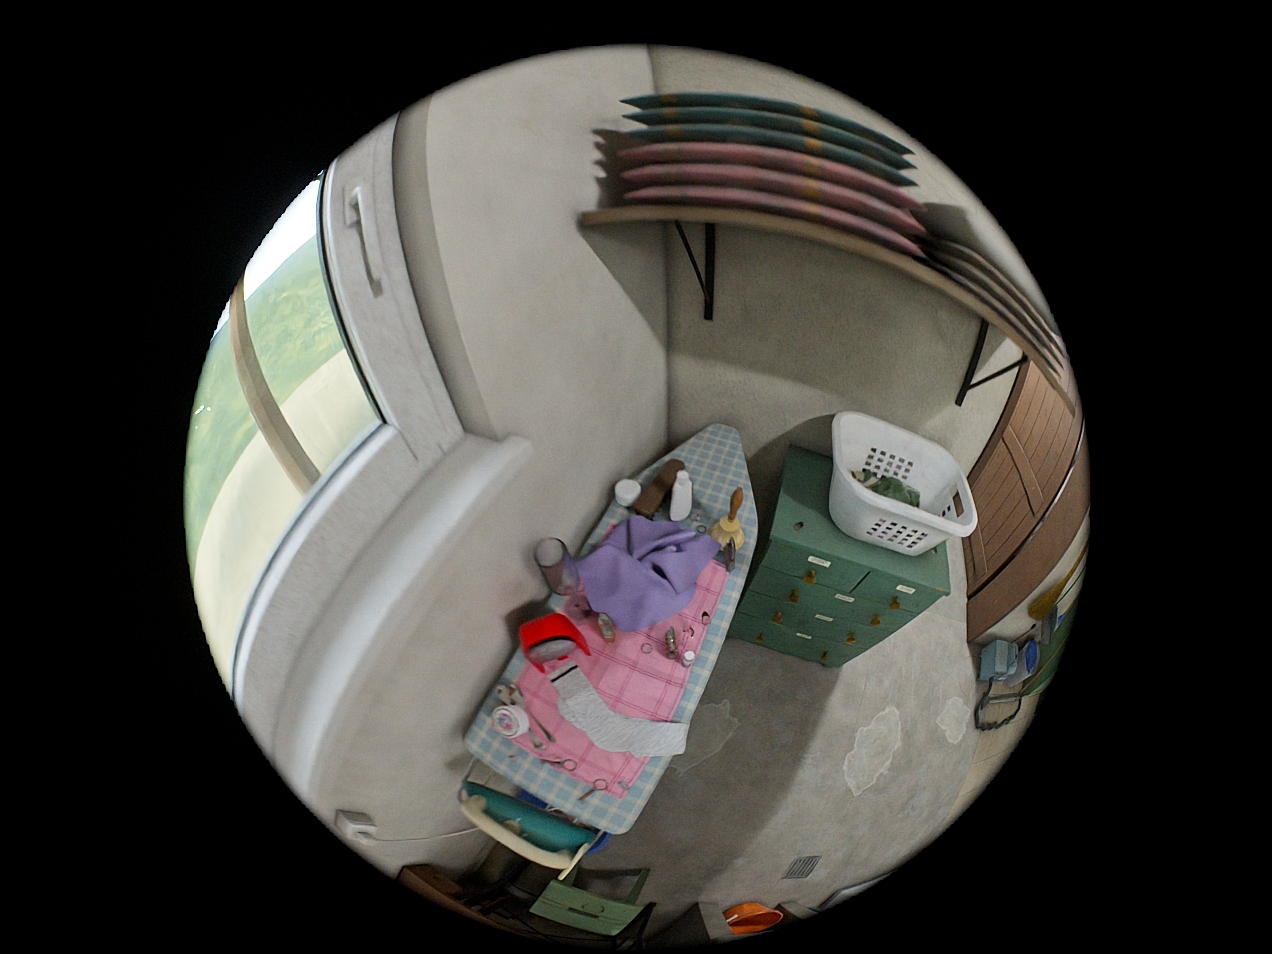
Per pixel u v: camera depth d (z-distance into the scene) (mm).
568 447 632
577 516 751
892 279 481
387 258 231
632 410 850
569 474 666
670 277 763
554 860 248
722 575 686
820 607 902
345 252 163
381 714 306
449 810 455
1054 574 462
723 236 617
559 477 635
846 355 695
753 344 809
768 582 926
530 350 447
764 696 1219
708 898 516
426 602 389
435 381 387
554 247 392
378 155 97
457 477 416
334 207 103
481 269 305
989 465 1313
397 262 247
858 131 117
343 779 189
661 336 868
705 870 660
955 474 622
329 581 288
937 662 1105
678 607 643
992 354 403
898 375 644
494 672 586
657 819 881
